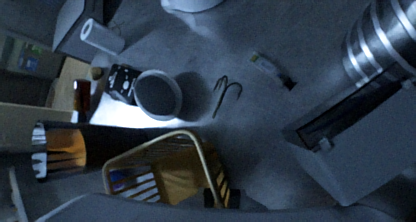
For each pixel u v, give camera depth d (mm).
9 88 2063
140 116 242
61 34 693
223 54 194
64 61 2535
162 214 72
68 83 2351
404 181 106
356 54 112
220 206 98
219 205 99
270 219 67
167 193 208
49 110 1535
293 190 152
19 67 1851
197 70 207
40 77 2471
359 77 121
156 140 123
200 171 192
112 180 218
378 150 55
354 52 114
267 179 164
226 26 195
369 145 57
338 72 142
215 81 196
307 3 156
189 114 207
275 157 162
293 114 158
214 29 202
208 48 203
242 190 121
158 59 236
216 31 200
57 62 2402
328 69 146
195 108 204
